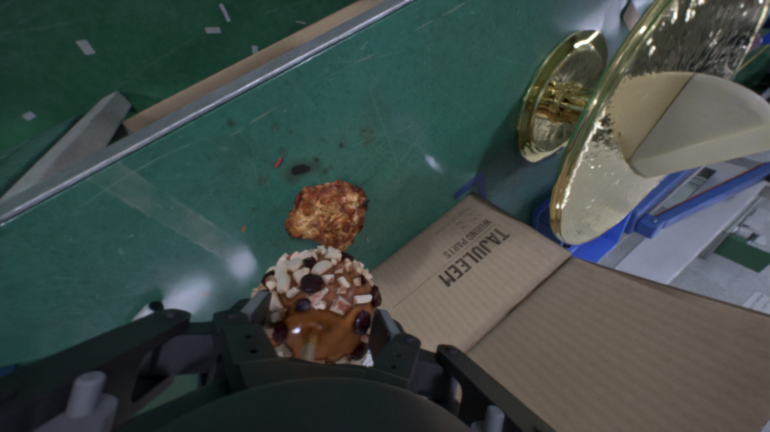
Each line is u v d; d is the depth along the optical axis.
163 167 0.175
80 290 0.185
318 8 0.850
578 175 0.238
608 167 0.264
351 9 0.724
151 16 0.682
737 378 0.149
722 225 0.687
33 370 0.062
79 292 0.185
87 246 0.175
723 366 0.155
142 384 0.091
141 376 0.094
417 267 0.312
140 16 0.673
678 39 0.209
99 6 0.634
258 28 0.800
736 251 2.554
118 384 0.075
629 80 0.202
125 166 0.165
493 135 0.325
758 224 2.841
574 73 0.330
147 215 0.183
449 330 0.256
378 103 0.229
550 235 0.472
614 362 0.182
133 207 0.177
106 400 0.067
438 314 0.270
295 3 0.815
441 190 0.326
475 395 0.096
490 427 0.083
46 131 0.589
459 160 0.316
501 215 0.319
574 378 0.186
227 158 0.191
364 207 0.257
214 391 0.069
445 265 0.302
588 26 0.316
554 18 0.283
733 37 0.264
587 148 0.221
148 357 0.094
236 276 0.241
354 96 0.216
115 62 0.689
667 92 0.248
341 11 0.714
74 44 0.642
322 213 0.231
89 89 0.689
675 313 0.187
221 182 0.197
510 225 0.306
